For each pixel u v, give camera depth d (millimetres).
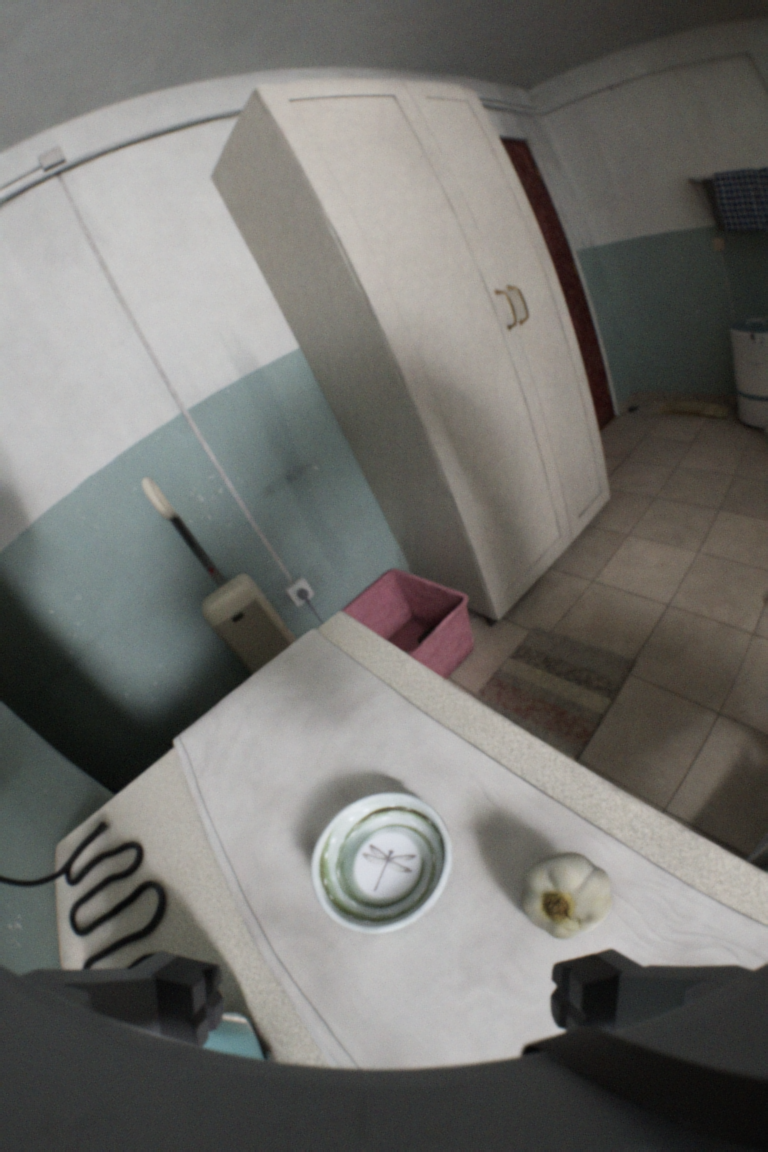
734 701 915
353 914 207
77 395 998
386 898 214
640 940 141
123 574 1225
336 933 211
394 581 1786
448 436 1186
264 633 1347
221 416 1276
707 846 162
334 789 308
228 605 1263
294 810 304
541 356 1336
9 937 198
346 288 962
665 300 1999
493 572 1447
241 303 1190
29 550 1026
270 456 1409
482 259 1081
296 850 273
